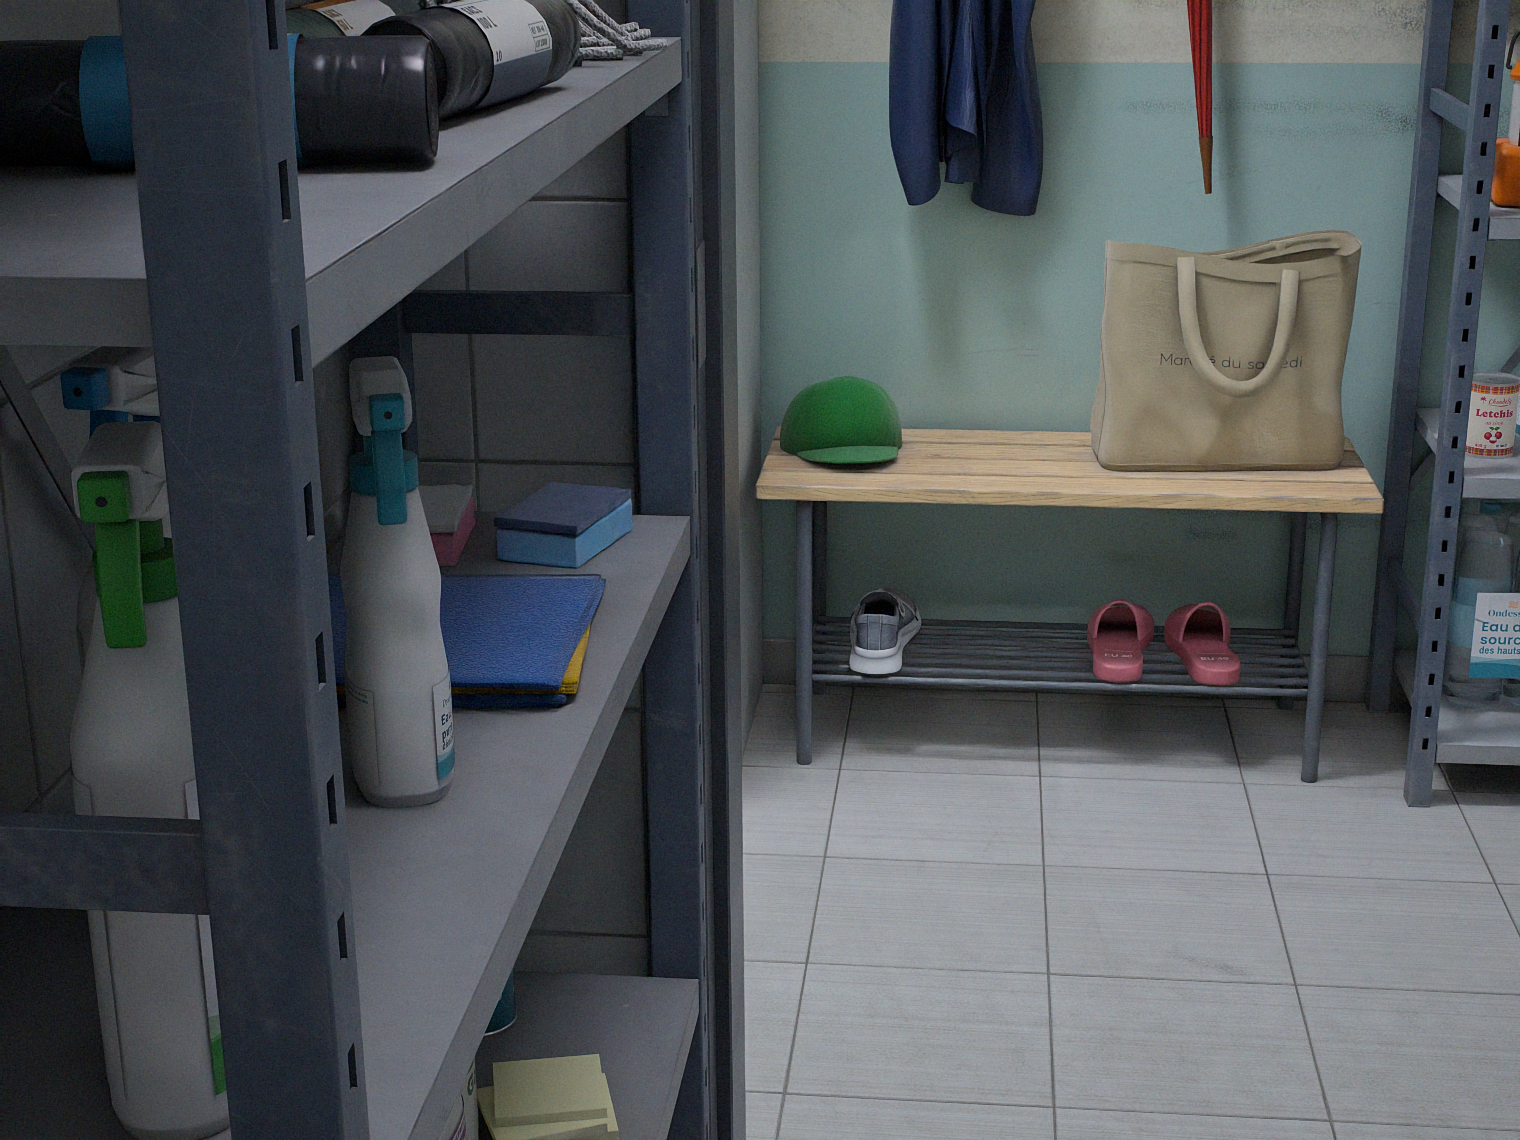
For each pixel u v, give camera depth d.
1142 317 3.155
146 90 0.629
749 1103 2.452
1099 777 3.290
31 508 1.079
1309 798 3.213
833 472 3.263
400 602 1.079
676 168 1.511
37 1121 0.845
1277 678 3.289
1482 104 2.857
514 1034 1.635
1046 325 3.425
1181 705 3.560
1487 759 3.148
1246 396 3.147
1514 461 3.094
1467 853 3.036
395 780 1.106
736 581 1.813
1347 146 3.290
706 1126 1.779
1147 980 2.709
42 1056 0.890
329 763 0.711
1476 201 2.897
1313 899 2.909
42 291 0.687
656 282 1.538
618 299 1.555
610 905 1.800
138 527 0.768
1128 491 3.143
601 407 1.664
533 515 1.488
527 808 1.114
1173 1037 2.580
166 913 0.796
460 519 1.495
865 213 3.398
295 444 0.667
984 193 3.326
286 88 0.650
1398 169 3.293
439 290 1.575
